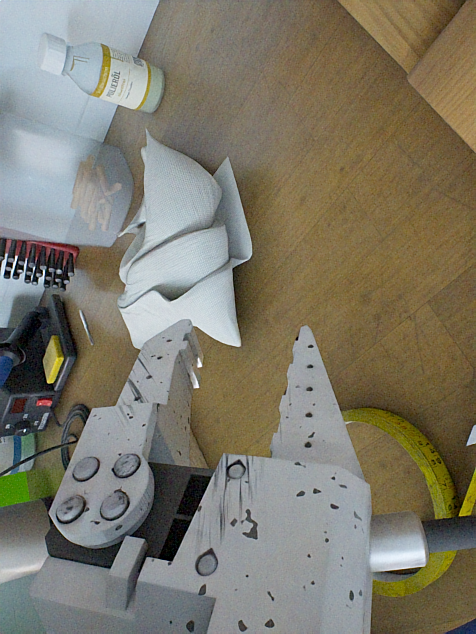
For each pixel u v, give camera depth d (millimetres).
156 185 317
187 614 83
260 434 321
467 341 211
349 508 93
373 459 249
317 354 142
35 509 644
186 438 147
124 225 505
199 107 394
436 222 225
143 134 476
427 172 229
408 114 238
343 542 87
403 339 237
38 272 564
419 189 232
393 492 239
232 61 359
